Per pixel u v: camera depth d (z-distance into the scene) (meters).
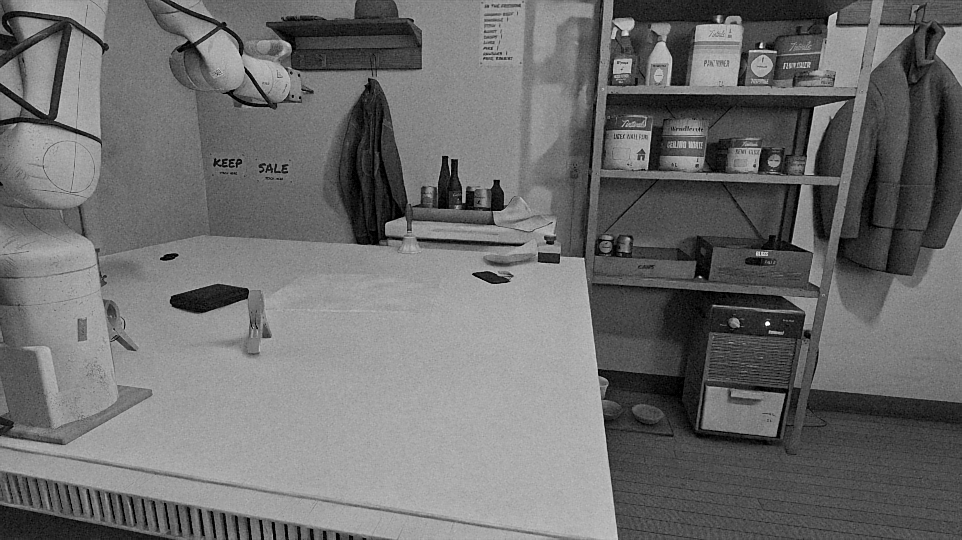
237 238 1.736
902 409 2.103
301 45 2.227
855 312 2.053
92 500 0.457
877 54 1.834
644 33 1.963
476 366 0.731
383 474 0.478
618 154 1.751
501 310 1.000
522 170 2.174
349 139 2.180
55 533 1.069
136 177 2.080
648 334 2.236
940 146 1.758
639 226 2.136
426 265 1.389
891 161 1.725
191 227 2.408
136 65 2.041
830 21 1.838
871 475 1.714
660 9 1.772
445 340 0.830
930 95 1.715
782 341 1.779
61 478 0.461
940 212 1.744
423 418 0.583
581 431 0.563
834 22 1.837
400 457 0.506
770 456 1.816
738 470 1.729
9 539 1.047
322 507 0.435
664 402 2.209
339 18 2.036
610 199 2.133
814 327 1.713
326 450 0.514
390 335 0.847
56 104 0.470
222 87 0.740
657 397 2.254
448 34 2.101
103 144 1.921
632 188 2.106
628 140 1.727
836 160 1.848
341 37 2.187
